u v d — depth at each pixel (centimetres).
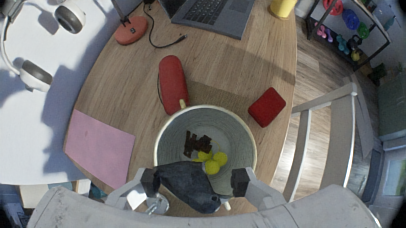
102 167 31.1
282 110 32.4
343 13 78.6
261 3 43.2
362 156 82.4
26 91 16.9
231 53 37.2
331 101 28.6
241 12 39.7
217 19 39.1
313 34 111.4
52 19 17.9
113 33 45.6
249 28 39.5
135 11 46.1
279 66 35.5
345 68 111.8
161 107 34.5
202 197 7.9
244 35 38.8
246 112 32.6
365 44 88.6
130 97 35.8
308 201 5.0
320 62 115.1
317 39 123.5
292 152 96.3
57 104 30.5
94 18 33.4
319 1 95.7
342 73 110.3
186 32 40.2
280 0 33.6
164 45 39.4
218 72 36.0
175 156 27.5
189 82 35.3
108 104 35.9
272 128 31.5
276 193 7.0
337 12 82.6
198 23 39.0
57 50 24.7
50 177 27.3
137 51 39.8
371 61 97.9
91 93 37.4
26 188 15.3
